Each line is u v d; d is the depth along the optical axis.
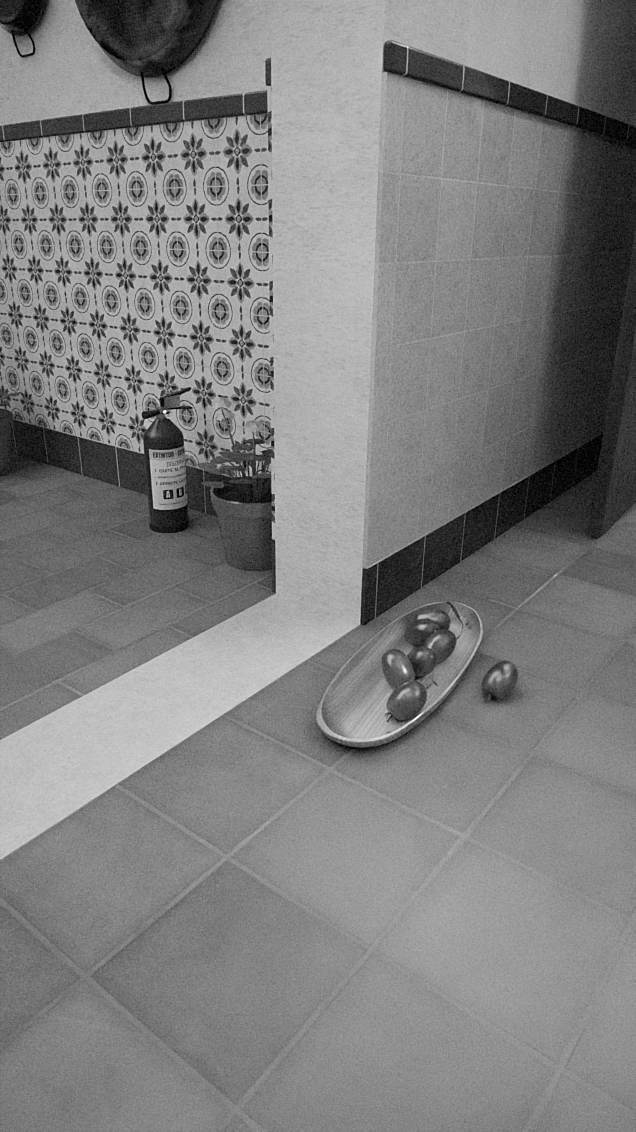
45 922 0.945
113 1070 0.777
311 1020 0.831
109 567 1.924
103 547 2.041
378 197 1.312
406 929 0.943
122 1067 0.780
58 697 1.397
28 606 1.725
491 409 1.887
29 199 2.324
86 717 1.342
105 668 1.490
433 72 1.316
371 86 1.253
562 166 1.848
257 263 1.866
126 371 2.301
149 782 1.188
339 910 0.969
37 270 2.412
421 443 1.649
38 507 2.321
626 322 1.893
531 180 1.736
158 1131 0.723
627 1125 0.729
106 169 2.080
